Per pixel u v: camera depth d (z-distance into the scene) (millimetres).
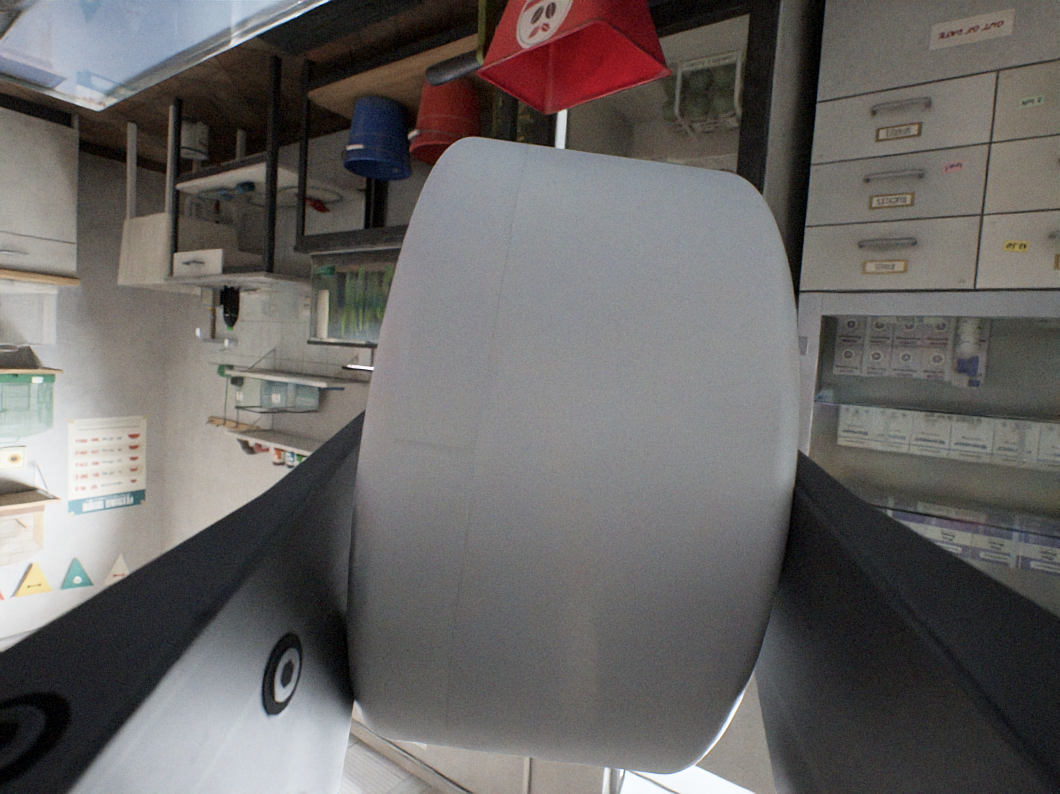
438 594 71
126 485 3755
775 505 70
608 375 71
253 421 3286
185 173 3713
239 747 57
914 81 1192
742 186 93
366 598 72
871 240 1208
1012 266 1106
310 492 72
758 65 1171
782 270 79
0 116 2742
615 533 70
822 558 65
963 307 1148
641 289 75
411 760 2547
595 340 72
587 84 1231
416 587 71
